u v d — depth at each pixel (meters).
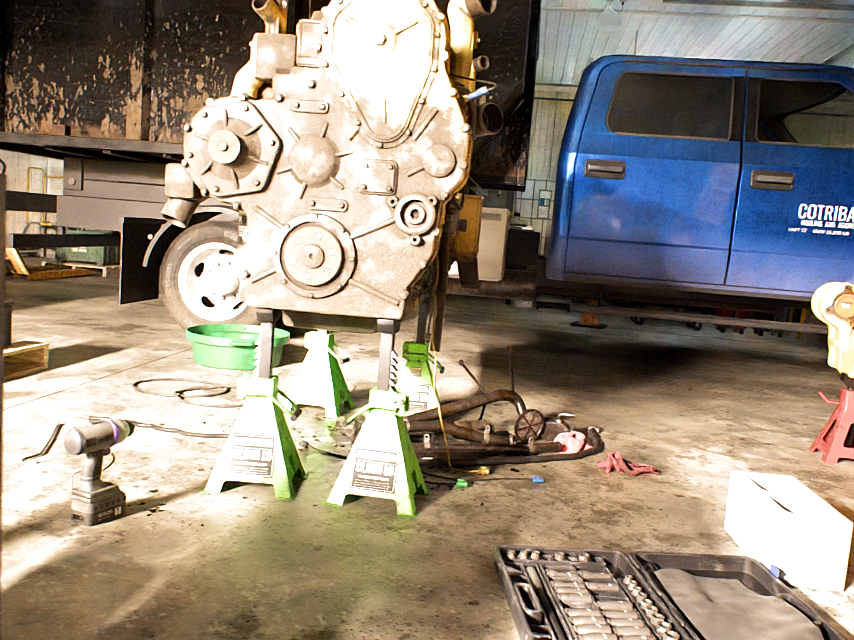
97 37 5.010
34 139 5.054
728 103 5.917
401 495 2.324
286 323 2.607
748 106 4.707
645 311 4.721
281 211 2.302
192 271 5.199
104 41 5.006
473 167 5.505
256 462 2.390
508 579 1.828
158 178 5.793
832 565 2.007
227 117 2.258
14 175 11.521
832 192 4.618
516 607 1.704
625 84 5.516
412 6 2.188
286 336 4.423
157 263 5.271
